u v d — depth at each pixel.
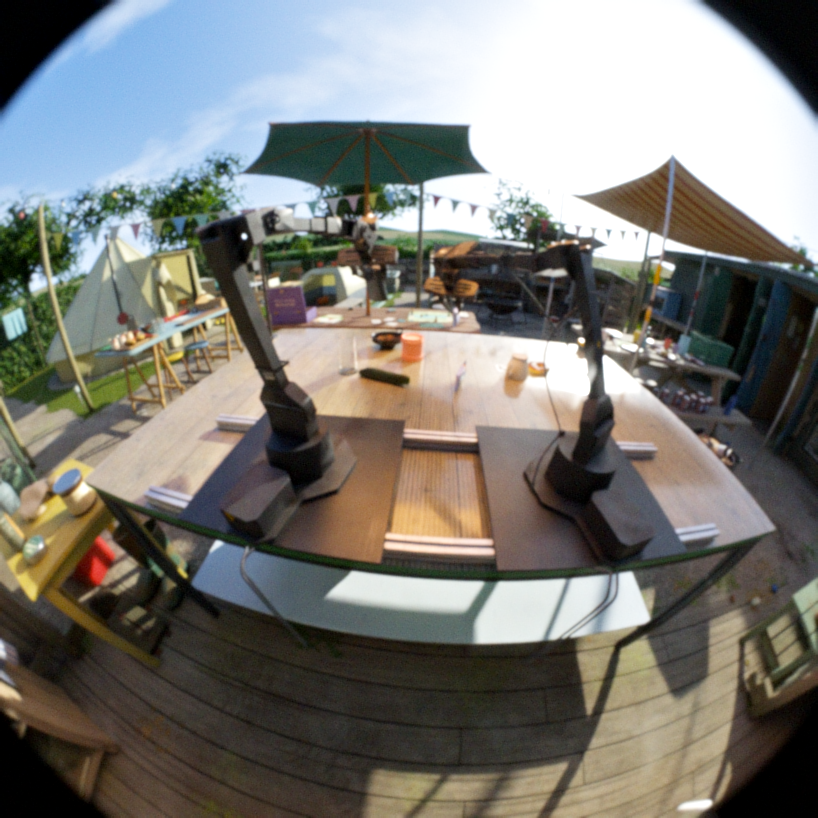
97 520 0.578
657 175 1.007
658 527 0.398
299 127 1.095
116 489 0.472
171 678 0.642
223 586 0.868
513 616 0.834
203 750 0.443
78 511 0.514
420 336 1.138
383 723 0.664
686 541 0.370
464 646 0.926
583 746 0.503
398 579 0.975
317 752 0.547
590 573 0.421
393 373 0.934
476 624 0.819
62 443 1.753
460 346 1.311
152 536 0.801
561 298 6.245
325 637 0.939
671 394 2.983
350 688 0.770
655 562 0.385
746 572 0.889
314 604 0.866
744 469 1.659
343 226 0.484
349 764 0.523
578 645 0.863
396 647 0.923
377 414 0.788
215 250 0.267
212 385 0.935
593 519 0.400
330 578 0.963
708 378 3.724
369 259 0.645
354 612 0.855
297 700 0.704
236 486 0.418
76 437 1.863
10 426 1.127
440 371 1.051
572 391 0.949
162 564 0.690
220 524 0.409
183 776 0.318
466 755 0.555
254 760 0.472
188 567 1.091
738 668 0.483
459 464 0.620
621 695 0.633
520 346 1.363
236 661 0.786
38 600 0.599
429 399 0.867
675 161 0.809
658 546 0.365
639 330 6.519
